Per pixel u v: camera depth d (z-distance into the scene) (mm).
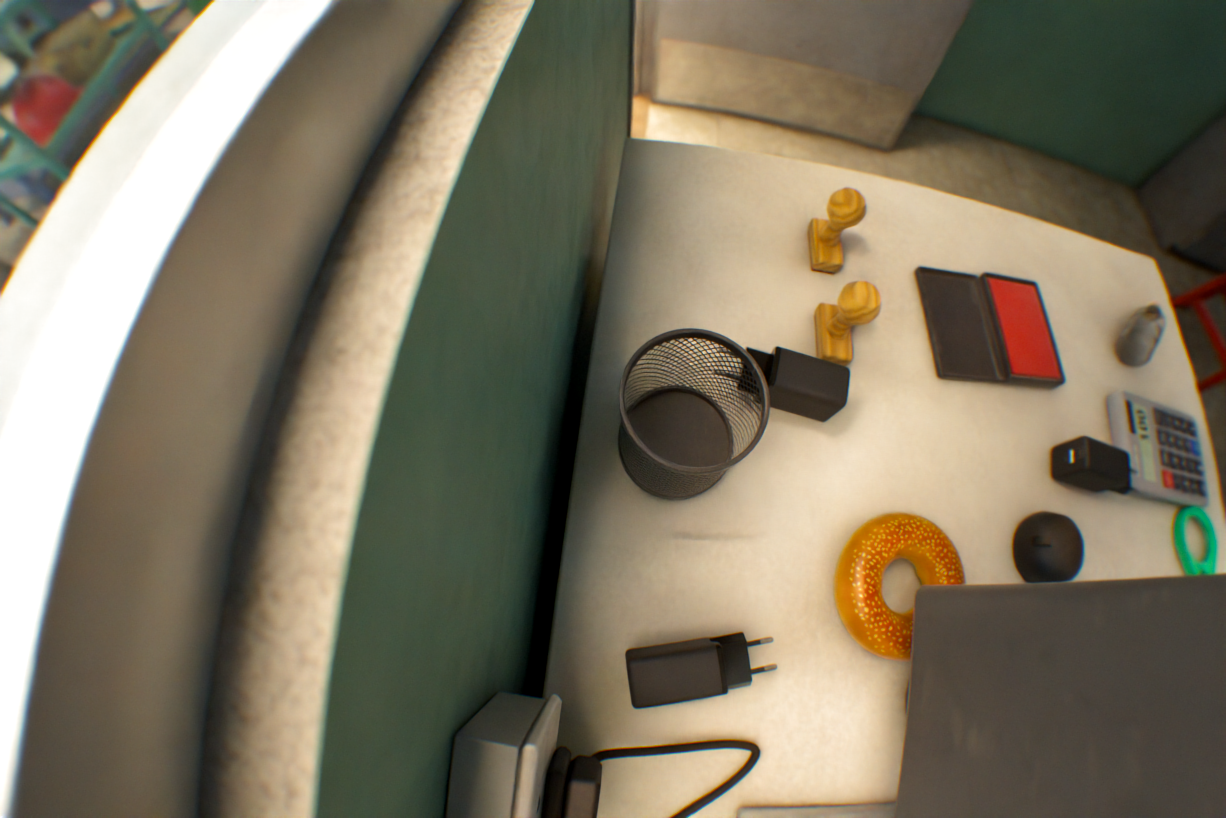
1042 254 411
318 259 115
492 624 226
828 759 276
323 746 82
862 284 307
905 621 278
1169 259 1357
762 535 328
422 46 142
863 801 264
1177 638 83
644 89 1505
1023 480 335
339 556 94
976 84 1340
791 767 275
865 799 264
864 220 416
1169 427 329
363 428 104
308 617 90
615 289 390
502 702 222
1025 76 1241
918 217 420
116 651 60
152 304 67
